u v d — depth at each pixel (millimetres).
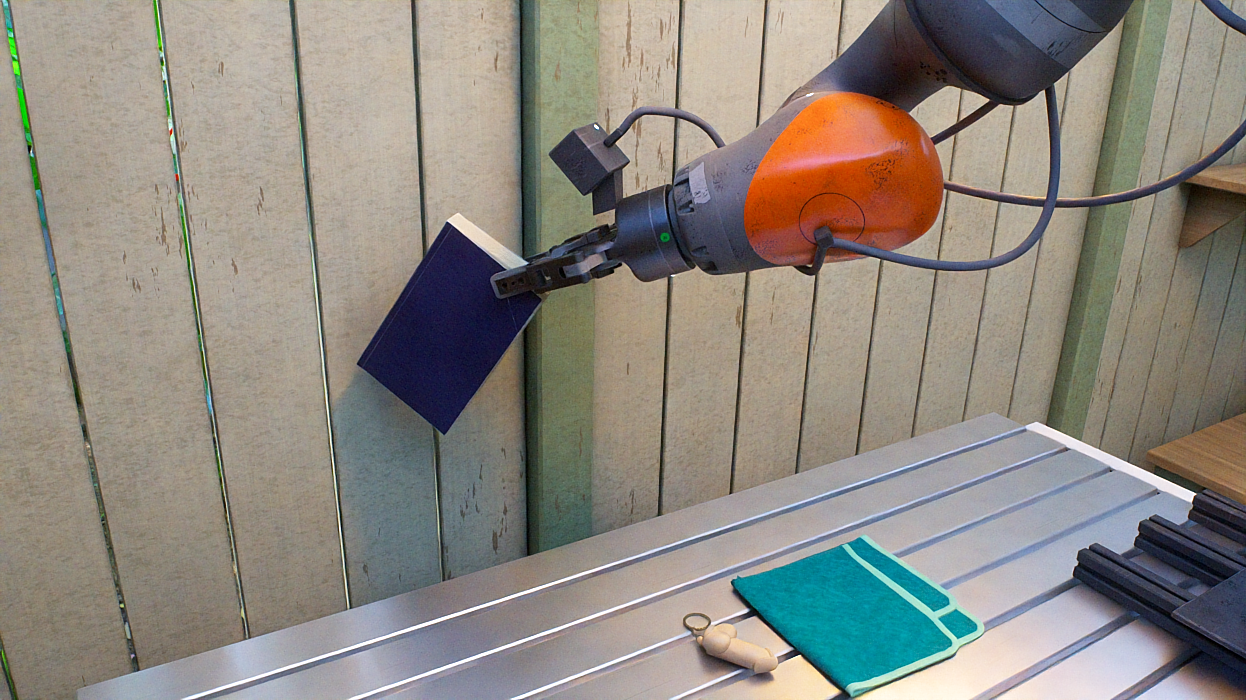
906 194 686
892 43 715
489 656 788
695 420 1200
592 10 915
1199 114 1563
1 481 807
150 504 882
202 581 934
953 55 634
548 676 761
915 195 688
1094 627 832
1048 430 1218
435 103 898
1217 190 1582
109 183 777
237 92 805
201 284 842
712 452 1234
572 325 1023
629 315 1095
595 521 1171
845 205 694
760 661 761
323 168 864
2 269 756
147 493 878
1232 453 1736
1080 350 1549
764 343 1218
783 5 1062
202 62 783
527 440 1081
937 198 701
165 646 936
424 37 872
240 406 897
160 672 748
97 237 786
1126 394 1733
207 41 780
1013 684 774
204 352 868
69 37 728
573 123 945
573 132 763
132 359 832
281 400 916
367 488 995
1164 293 1688
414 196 917
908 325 1350
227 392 886
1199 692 752
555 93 925
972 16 605
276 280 876
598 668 773
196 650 954
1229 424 1856
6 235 750
